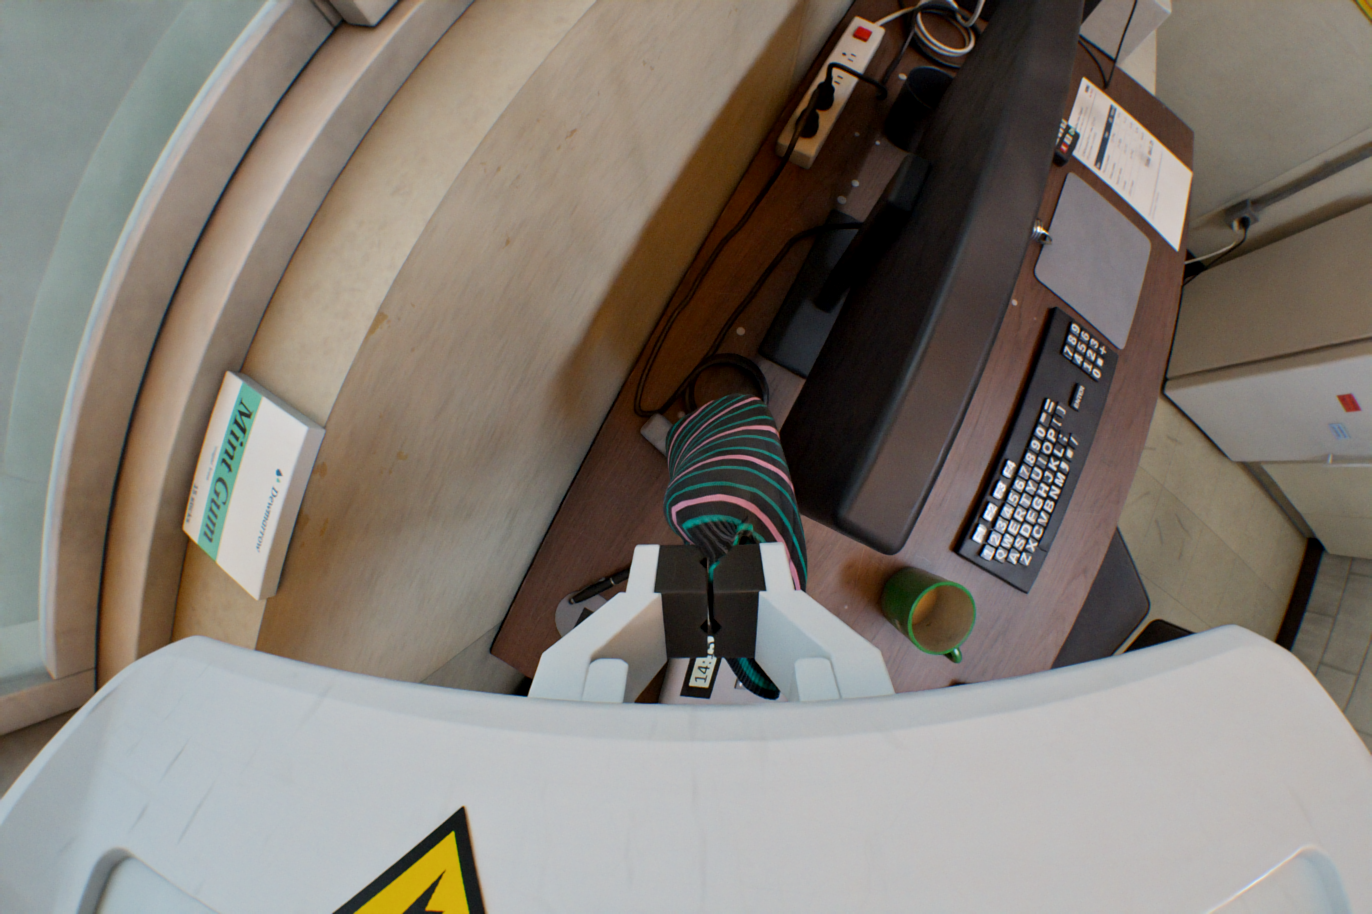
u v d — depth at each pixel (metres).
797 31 0.433
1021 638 0.561
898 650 0.569
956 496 0.569
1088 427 0.547
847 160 0.581
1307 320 0.655
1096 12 0.505
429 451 0.247
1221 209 0.908
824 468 0.221
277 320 0.164
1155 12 0.421
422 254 0.166
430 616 0.353
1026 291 0.567
